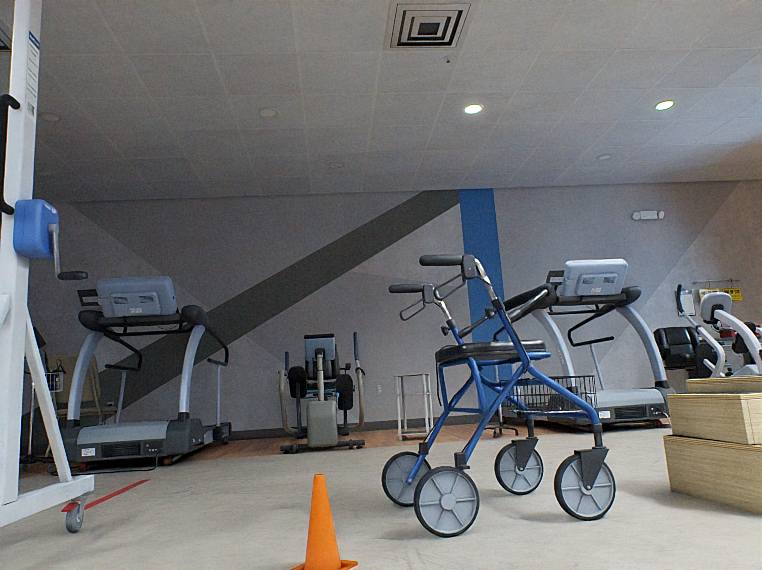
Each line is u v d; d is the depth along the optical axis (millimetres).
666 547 1471
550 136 5996
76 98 4681
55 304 6734
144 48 4089
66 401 5386
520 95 5101
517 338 1857
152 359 6707
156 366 6696
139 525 2172
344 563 1499
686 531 1608
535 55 4492
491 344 1935
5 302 1717
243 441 6339
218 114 5092
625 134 6066
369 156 6206
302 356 6853
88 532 2106
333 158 6198
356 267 7109
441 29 4064
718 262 7515
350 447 4575
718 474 1918
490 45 4321
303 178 6710
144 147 5645
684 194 7657
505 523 1835
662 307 7336
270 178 6645
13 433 1707
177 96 4749
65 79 4407
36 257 1832
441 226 7298
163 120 5136
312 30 4009
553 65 4651
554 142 6153
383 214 7265
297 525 1999
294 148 5887
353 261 7120
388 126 5530
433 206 7339
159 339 6755
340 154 6107
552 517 1875
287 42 4126
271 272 7011
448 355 2059
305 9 3787
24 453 6403
